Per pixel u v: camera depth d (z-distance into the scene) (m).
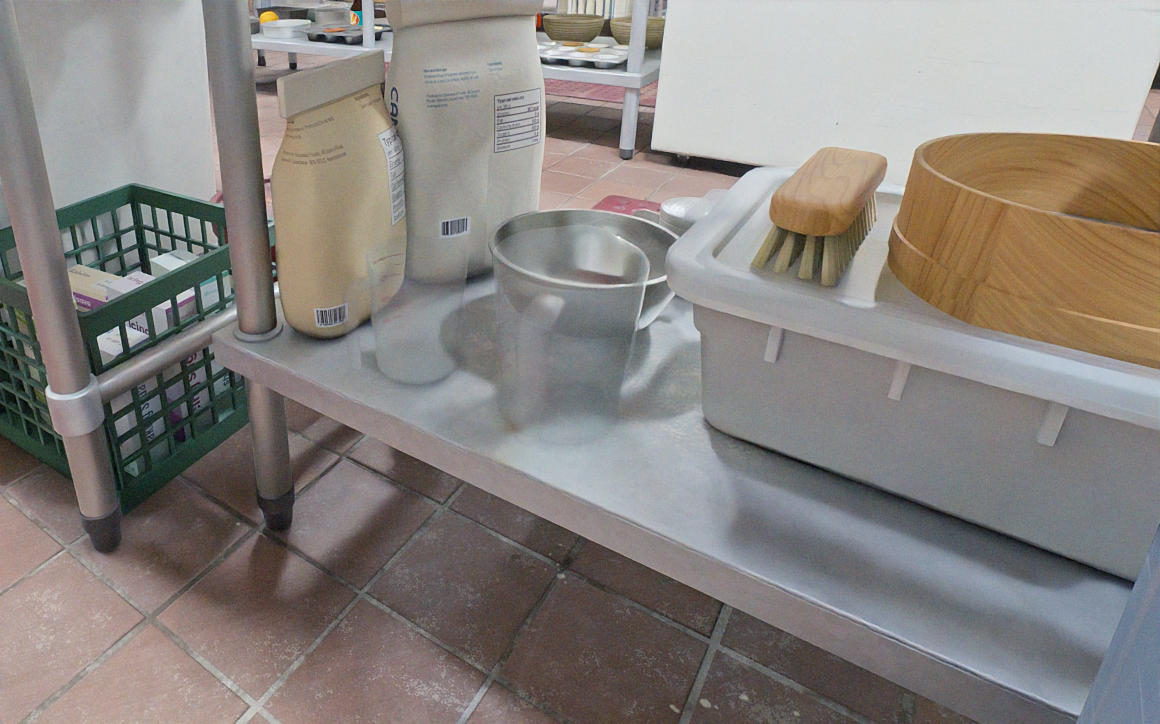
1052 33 1.469
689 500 0.530
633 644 0.718
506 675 0.694
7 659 0.727
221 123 0.678
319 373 0.701
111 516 0.830
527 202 0.865
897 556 0.476
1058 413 0.423
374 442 1.019
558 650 0.716
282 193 0.702
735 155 1.928
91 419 0.776
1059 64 1.478
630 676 0.687
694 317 0.573
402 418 0.633
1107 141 0.550
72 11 1.076
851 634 0.441
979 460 0.474
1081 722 0.236
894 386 0.476
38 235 0.692
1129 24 1.396
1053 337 0.433
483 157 0.813
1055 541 0.465
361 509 0.902
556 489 0.550
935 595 0.447
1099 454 0.426
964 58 1.569
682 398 0.643
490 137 0.809
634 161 2.125
